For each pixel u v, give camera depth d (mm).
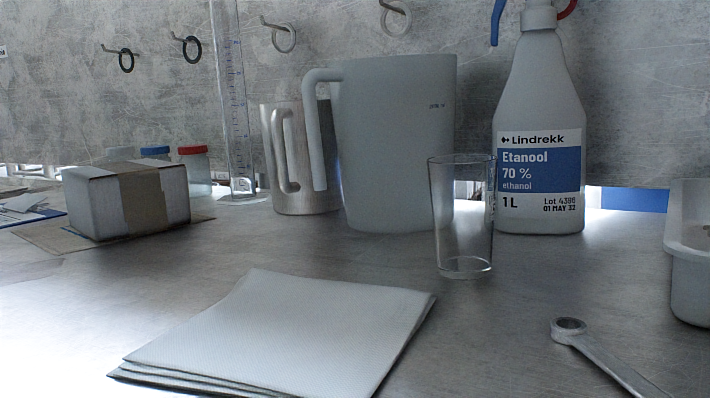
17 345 372
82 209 644
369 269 481
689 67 594
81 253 598
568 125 522
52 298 461
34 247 638
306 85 543
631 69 626
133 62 1074
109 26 1143
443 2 733
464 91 742
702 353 302
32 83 1361
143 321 399
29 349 365
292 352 323
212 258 546
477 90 731
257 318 376
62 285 493
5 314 431
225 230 658
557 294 398
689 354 302
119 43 1136
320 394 274
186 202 681
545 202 540
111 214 625
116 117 1195
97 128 1244
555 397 270
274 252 552
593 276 428
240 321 372
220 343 341
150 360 322
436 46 751
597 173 669
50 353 357
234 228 666
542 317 361
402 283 441
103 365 335
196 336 350
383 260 503
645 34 611
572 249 498
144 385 308
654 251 478
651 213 606
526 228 552
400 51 783
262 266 509
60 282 502
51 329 396
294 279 424
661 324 340
